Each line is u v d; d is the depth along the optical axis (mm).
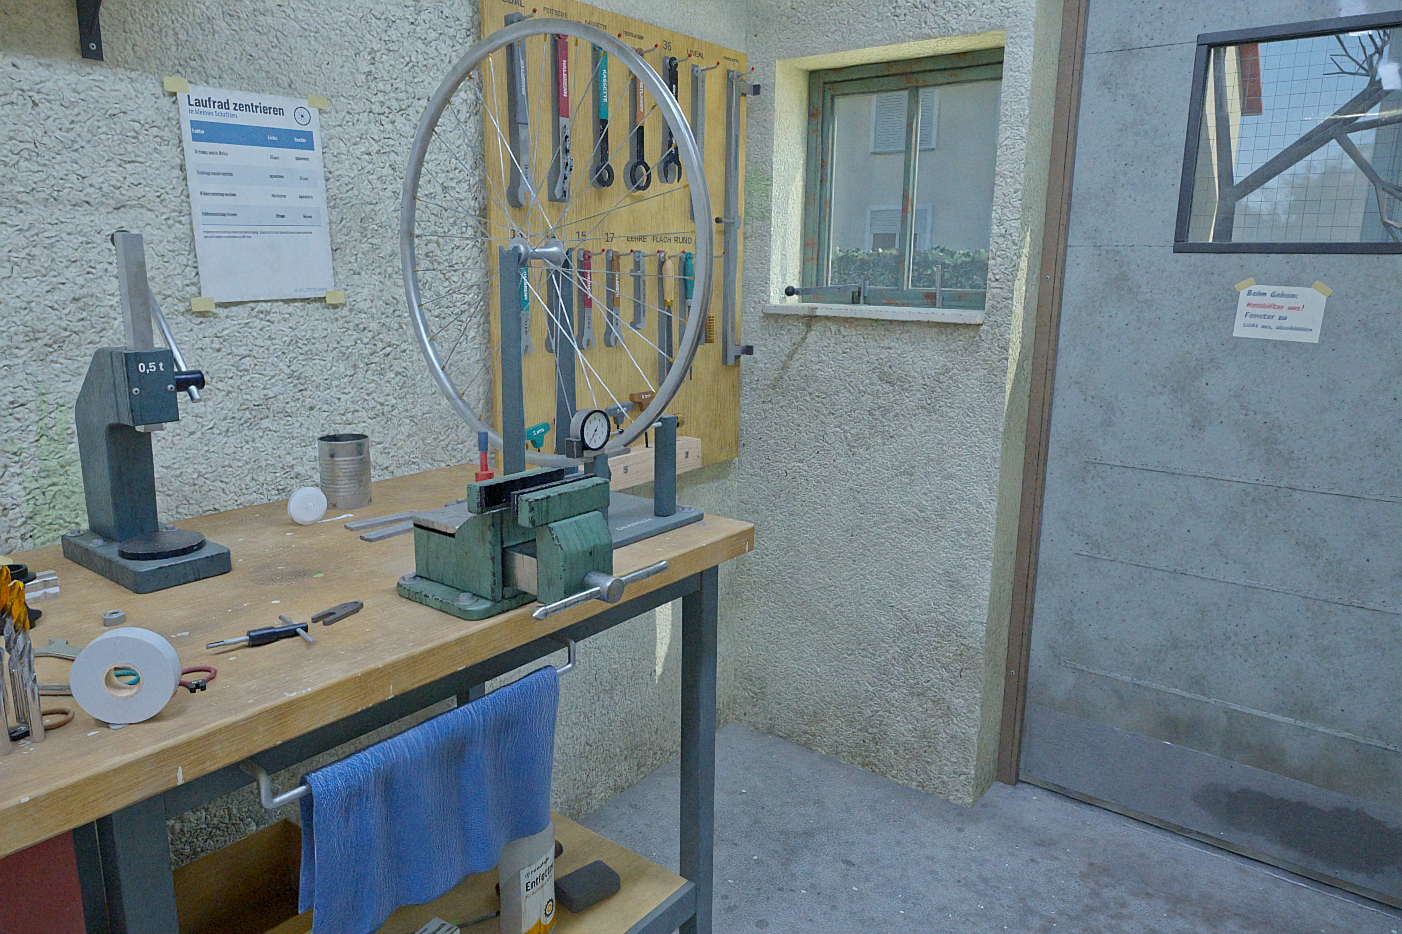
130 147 1261
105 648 752
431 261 1664
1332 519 1875
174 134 1301
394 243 1598
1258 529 1958
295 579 1120
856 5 2112
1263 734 2013
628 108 1946
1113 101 1997
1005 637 2283
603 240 1941
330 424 1551
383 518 1364
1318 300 1832
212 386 1391
